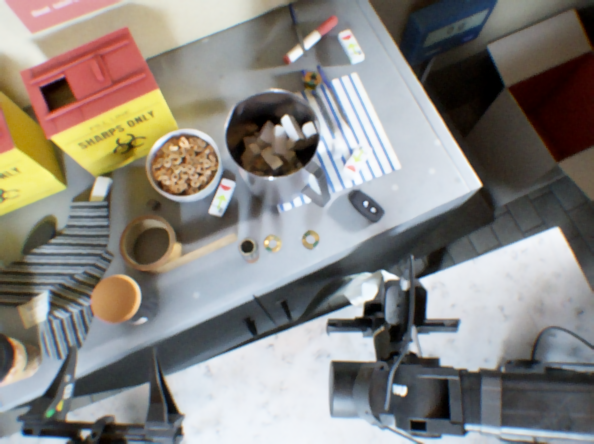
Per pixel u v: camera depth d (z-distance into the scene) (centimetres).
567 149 189.0
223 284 80.5
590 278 181.2
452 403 43.5
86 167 81.1
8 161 71.2
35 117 89.3
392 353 56.0
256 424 75.0
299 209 84.3
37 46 79.1
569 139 185.7
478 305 80.3
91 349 77.5
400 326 56.4
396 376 47.2
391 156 86.9
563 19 158.3
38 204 84.5
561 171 171.8
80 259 80.9
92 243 82.0
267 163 75.2
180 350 110.0
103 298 67.5
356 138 87.9
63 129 69.5
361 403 50.1
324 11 96.1
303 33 94.6
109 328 78.4
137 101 72.2
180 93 90.8
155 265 76.5
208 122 89.1
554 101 184.7
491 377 42.8
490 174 185.5
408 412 45.1
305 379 76.9
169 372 150.4
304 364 77.6
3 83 83.0
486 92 200.6
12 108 76.0
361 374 51.5
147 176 86.0
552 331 79.1
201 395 76.2
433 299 80.6
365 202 83.6
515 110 155.0
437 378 45.2
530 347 78.4
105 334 78.1
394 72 92.1
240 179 85.9
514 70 155.4
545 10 153.5
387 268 157.5
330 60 92.9
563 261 82.5
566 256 82.7
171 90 91.0
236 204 84.5
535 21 157.9
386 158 86.8
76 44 82.3
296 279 89.0
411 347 56.2
